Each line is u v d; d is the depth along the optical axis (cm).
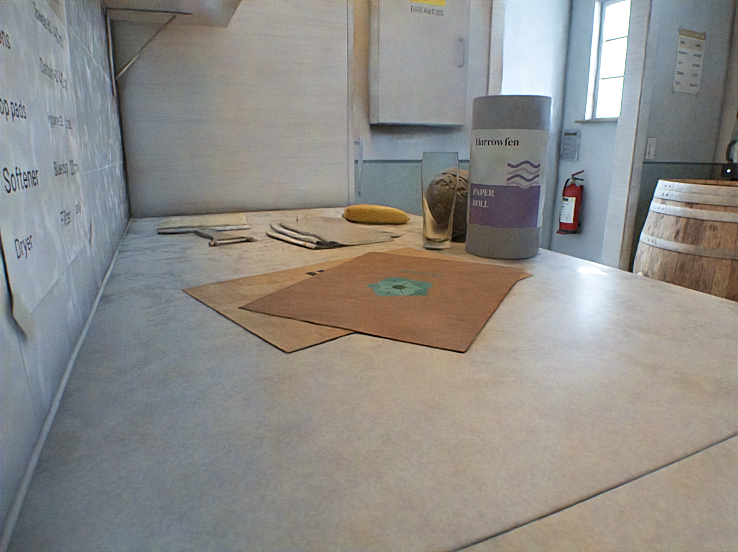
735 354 36.0
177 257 68.7
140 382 31.7
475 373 33.4
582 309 46.8
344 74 119.8
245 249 74.2
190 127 108.9
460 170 81.4
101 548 18.1
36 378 25.9
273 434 26.1
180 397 29.9
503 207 66.2
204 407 28.8
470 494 21.5
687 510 20.1
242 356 36.0
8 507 19.4
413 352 36.8
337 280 55.9
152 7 86.2
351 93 121.9
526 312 45.9
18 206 25.3
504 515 20.2
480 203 68.0
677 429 26.3
